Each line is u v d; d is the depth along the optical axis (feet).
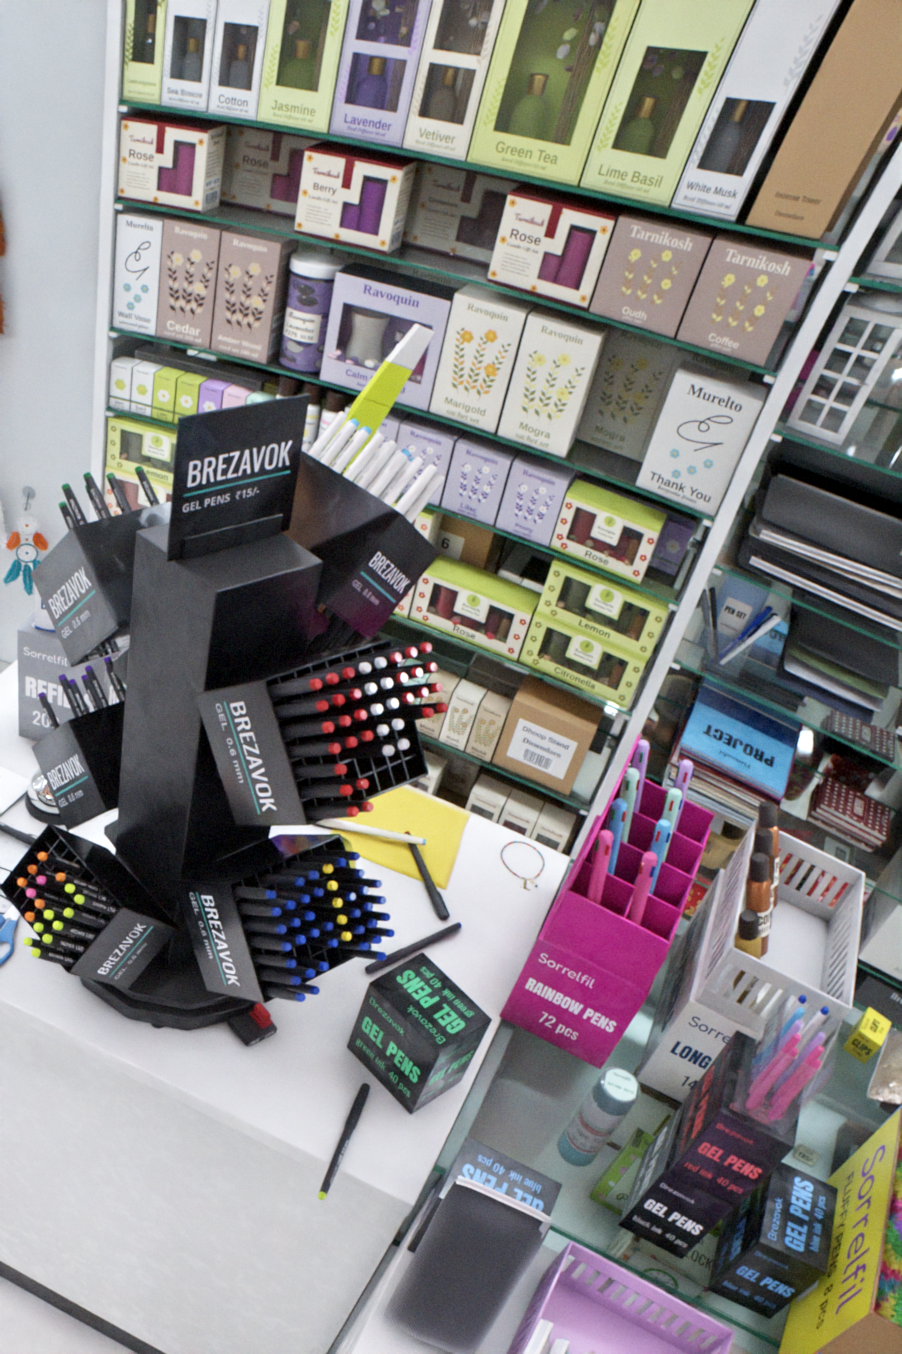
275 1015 4.070
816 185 3.983
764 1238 3.190
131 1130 4.573
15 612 8.921
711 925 3.753
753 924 3.237
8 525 8.269
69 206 6.009
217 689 2.872
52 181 5.927
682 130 4.077
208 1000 3.931
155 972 3.992
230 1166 4.373
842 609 5.155
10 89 5.596
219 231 5.414
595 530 5.640
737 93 3.933
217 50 4.700
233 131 5.197
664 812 3.591
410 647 2.660
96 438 6.868
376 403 3.025
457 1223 3.227
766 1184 3.325
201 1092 3.882
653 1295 3.355
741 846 3.769
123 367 6.404
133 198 5.488
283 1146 3.811
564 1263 3.651
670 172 4.192
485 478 5.775
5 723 4.942
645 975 3.554
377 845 4.566
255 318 5.721
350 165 4.827
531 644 6.420
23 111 5.662
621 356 5.126
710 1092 3.200
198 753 3.182
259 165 5.273
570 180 4.394
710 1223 3.349
